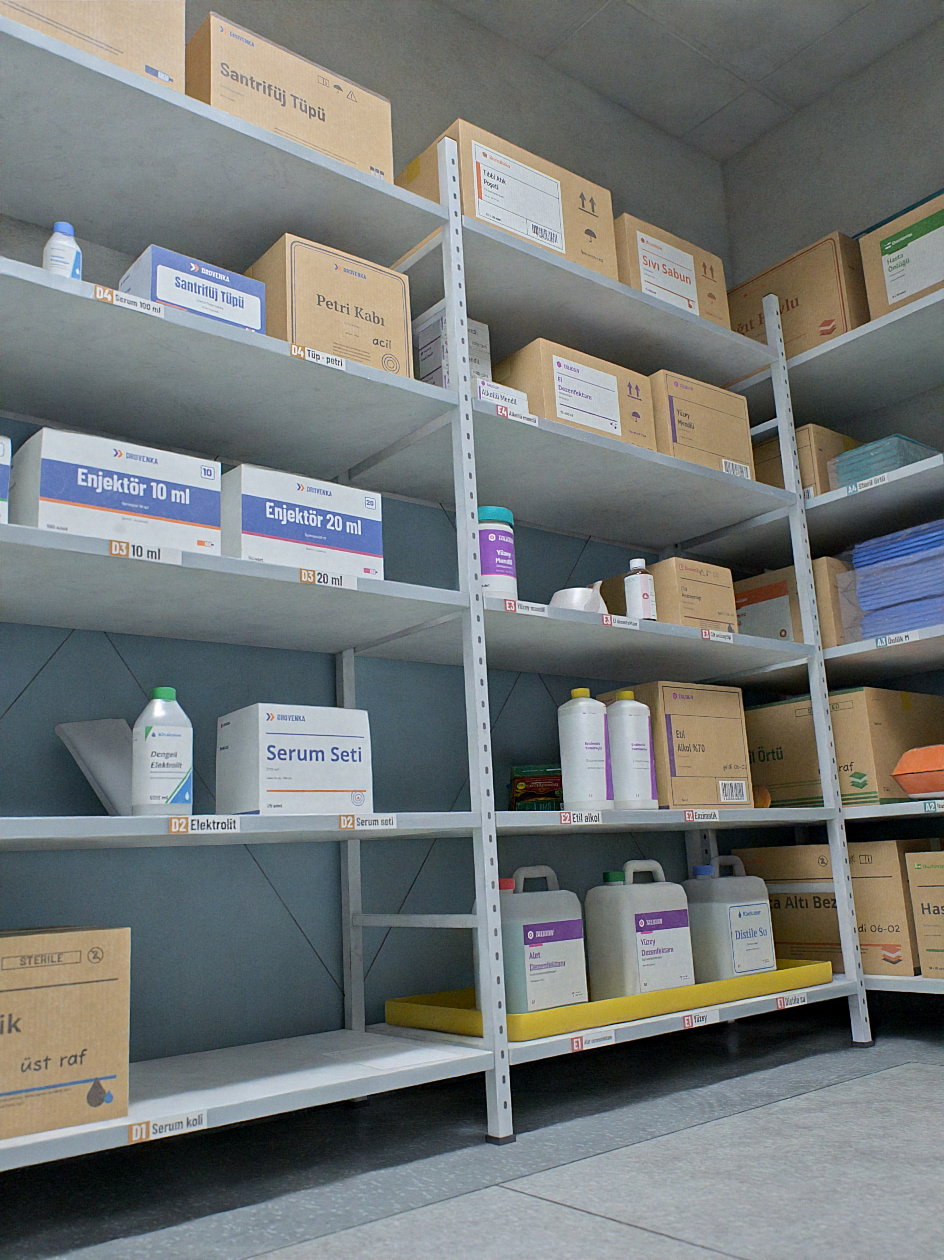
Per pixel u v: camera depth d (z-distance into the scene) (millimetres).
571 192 2364
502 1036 1724
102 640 1920
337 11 2607
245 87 1861
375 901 2167
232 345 1685
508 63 2984
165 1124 1363
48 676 1847
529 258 2173
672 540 2852
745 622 2824
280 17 2487
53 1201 1506
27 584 1584
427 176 2260
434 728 2350
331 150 1959
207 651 2045
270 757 1609
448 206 2040
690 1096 1951
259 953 1987
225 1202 1459
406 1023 2012
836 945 2531
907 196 3034
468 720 1842
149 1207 1455
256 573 1611
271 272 1875
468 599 1873
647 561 2926
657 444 2427
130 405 1877
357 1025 2035
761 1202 1342
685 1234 1243
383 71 2666
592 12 2926
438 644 2163
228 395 1859
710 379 2771
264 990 1979
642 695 2255
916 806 2357
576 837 2552
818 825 3034
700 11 2937
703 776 2248
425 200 2000
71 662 1877
